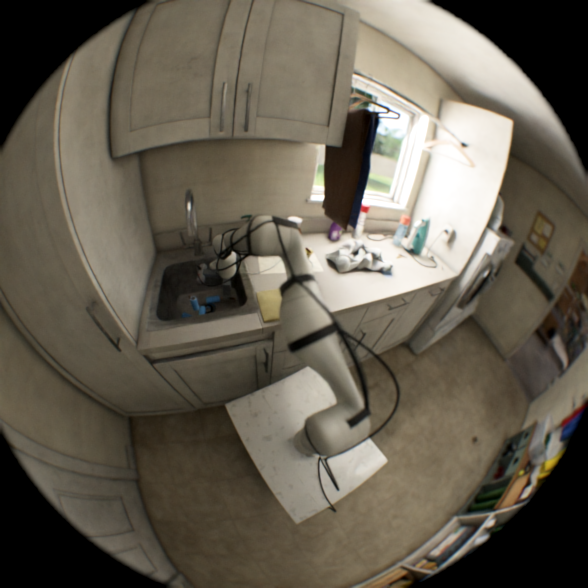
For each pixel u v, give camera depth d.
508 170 1.052
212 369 0.781
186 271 0.920
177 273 0.906
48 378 0.336
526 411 0.825
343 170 0.680
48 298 0.274
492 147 0.540
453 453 0.853
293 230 0.416
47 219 0.178
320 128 0.547
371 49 0.438
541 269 0.945
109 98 0.204
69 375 0.464
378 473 0.869
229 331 0.631
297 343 0.331
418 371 1.511
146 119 0.336
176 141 0.429
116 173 0.416
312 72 0.385
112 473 0.427
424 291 1.045
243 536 0.488
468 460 0.744
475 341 1.793
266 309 0.711
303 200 1.072
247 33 0.217
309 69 0.374
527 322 1.197
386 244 1.267
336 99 0.473
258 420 0.536
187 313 0.873
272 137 0.530
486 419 0.999
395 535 0.410
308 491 0.369
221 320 0.660
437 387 1.371
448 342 1.779
